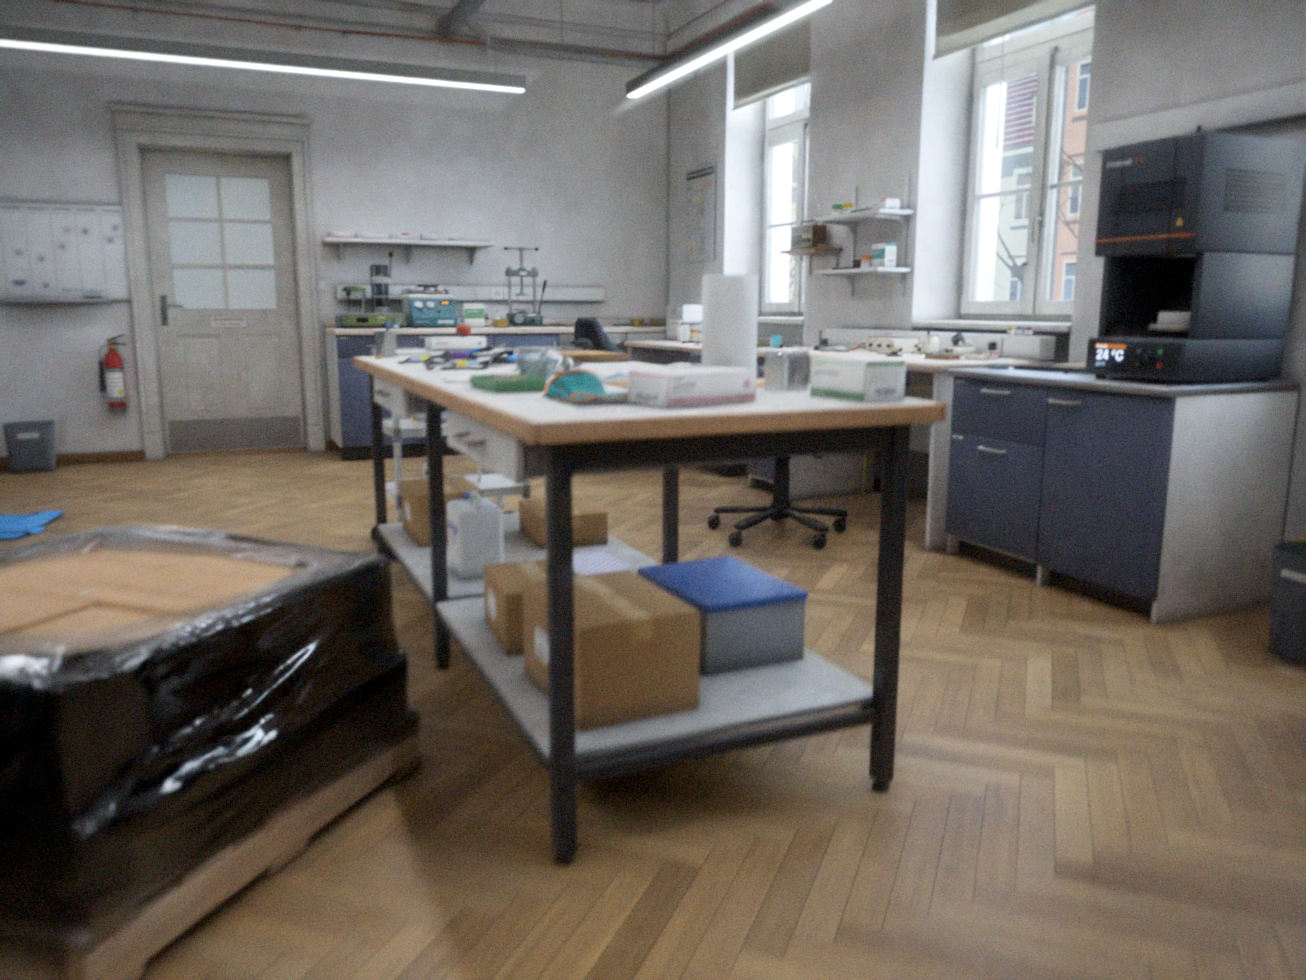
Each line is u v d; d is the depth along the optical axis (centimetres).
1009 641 315.7
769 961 161.1
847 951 163.7
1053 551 369.1
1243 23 354.4
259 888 181.0
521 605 240.3
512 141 748.2
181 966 159.6
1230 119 355.9
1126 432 335.6
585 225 781.8
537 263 771.2
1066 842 197.2
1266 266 330.0
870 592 369.6
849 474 558.5
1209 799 214.5
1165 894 179.8
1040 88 478.1
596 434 171.3
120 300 661.1
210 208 693.9
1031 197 489.9
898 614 211.2
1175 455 323.3
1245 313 329.6
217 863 171.3
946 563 411.6
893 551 207.9
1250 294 329.1
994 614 343.4
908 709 262.2
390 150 714.3
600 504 532.7
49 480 602.2
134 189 652.5
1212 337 325.1
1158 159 324.4
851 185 576.5
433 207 732.8
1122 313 357.3
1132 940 166.7
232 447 723.0
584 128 768.9
